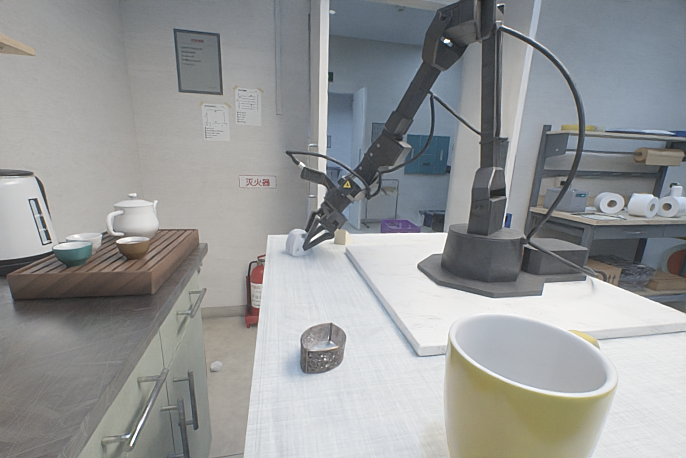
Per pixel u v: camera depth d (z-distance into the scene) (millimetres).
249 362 1800
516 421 165
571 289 536
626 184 2771
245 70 1925
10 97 976
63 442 316
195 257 878
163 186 1990
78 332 504
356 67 5017
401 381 322
